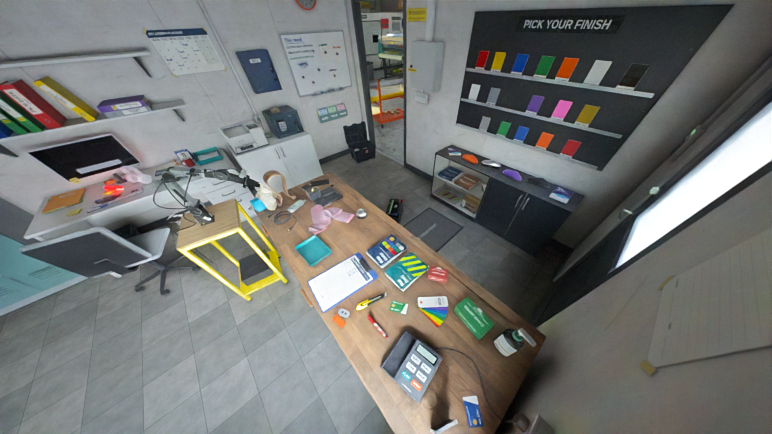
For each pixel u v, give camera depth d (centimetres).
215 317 191.9
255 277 195.5
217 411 145.8
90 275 168.2
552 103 174.3
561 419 55.3
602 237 156.7
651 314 52.6
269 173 146.4
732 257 42.5
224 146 279.0
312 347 172.6
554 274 215.1
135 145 227.2
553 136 185.6
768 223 41.0
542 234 208.2
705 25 109.8
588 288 110.5
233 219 156.6
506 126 209.9
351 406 145.9
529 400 78.3
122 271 176.0
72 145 186.3
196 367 164.6
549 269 219.4
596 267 122.9
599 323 72.0
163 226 279.1
